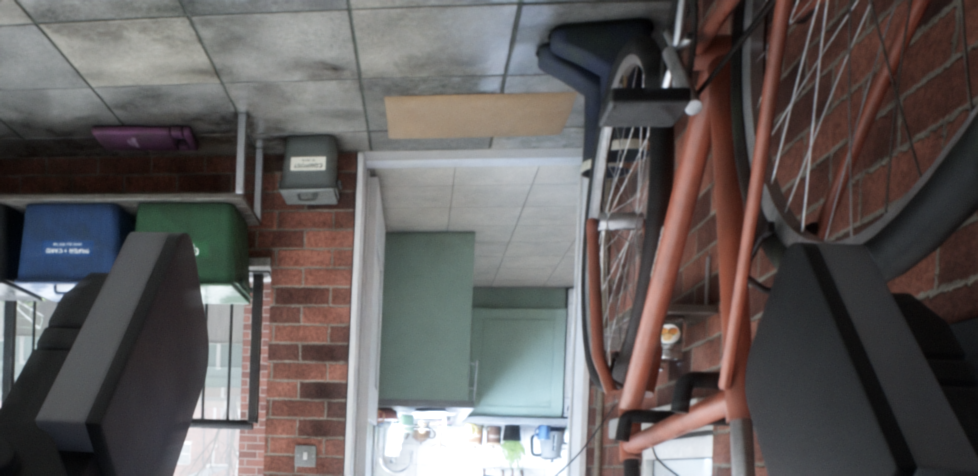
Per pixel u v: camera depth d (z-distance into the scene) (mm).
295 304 3621
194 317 117
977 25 1146
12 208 3476
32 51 2795
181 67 2872
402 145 3484
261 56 2773
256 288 3728
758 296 1845
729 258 1092
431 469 6645
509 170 3728
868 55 1397
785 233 915
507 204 4199
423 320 4731
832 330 88
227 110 3208
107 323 97
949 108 1179
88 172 3763
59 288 3435
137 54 2791
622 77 1787
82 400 89
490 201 4162
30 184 3805
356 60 2782
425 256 4730
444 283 4714
